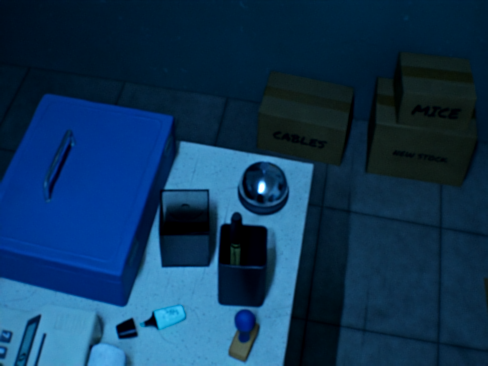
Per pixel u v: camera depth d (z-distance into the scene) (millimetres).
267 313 1084
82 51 2683
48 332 989
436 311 2169
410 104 2266
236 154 1275
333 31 2411
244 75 2618
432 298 2197
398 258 2285
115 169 1139
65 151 1159
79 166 1141
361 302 2184
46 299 1086
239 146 2556
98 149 1164
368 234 2339
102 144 1170
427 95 2234
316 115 2430
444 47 2362
